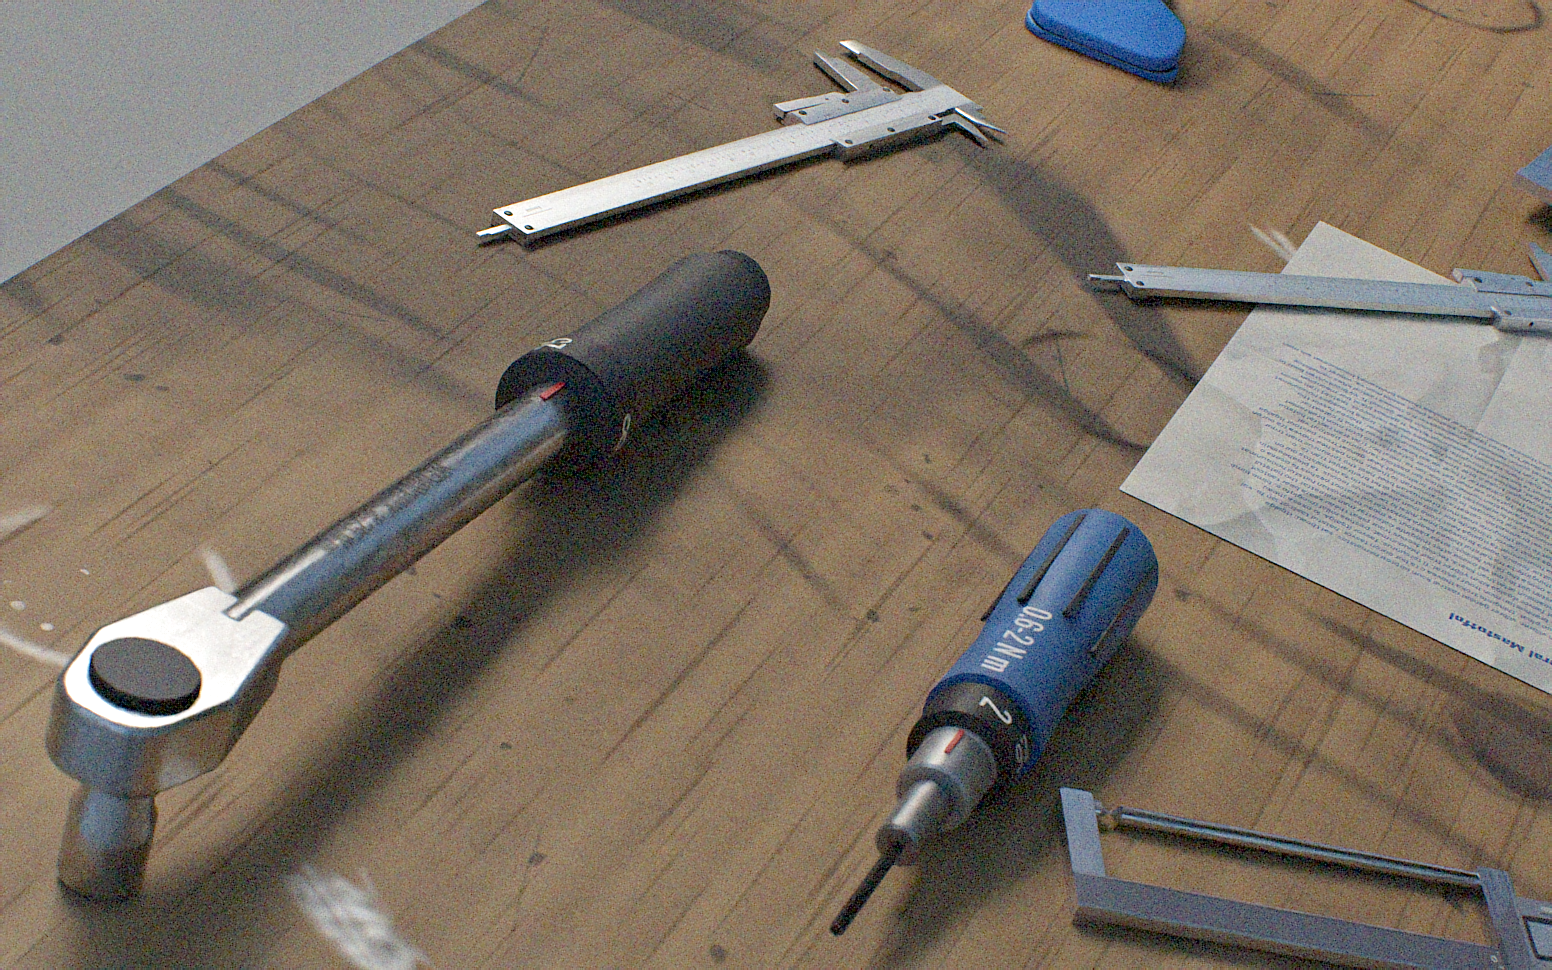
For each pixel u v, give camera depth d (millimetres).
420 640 735
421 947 646
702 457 838
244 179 899
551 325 875
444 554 768
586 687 738
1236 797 771
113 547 733
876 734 753
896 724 759
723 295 852
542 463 764
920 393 899
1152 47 1138
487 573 766
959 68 1103
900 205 998
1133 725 786
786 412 869
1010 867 723
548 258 907
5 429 761
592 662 747
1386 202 1108
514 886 670
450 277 883
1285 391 961
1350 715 817
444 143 950
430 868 668
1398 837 775
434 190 923
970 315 947
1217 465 909
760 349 895
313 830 668
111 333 811
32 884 629
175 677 611
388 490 710
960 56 1113
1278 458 923
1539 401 1005
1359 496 917
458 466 729
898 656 784
